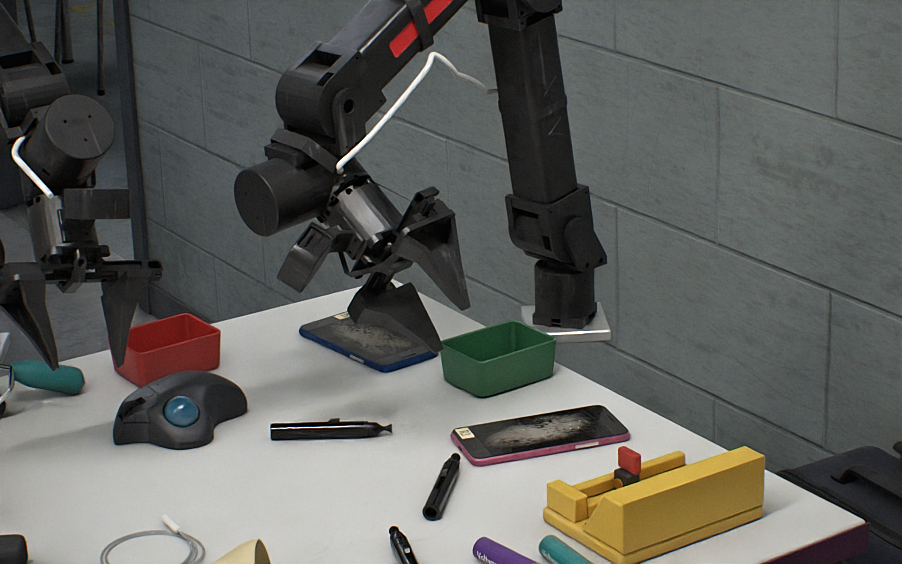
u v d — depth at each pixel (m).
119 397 1.971
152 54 4.220
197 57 4.038
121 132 5.926
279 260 3.920
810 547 1.646
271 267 3.956
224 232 4.104
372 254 1.806
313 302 2.203
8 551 1.598
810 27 2.526
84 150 1.708
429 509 1.707
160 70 4.202
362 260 1.791
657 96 2.819
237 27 3.860
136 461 1.831
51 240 1.736
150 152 4.335
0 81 1.761
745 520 1.677
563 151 2.004
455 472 1.768
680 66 2.762
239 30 3.856
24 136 1.763
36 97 1.773
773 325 2.714
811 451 2.702
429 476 1.787
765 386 2.756
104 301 1.790
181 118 4.164
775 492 1.735
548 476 1.780
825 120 2.540
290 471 1.804
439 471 1.796
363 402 1.944
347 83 1.782
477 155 3.243
